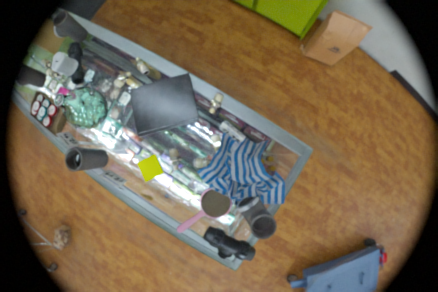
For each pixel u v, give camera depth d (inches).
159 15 64.35
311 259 60.99
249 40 63.92
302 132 62.70
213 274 60.81
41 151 62.34
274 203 24.75
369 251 55.16
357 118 62.93
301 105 63.05
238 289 60.57
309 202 61.81
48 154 62.30
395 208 61.61
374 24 50.11
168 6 64.51
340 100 63.16
